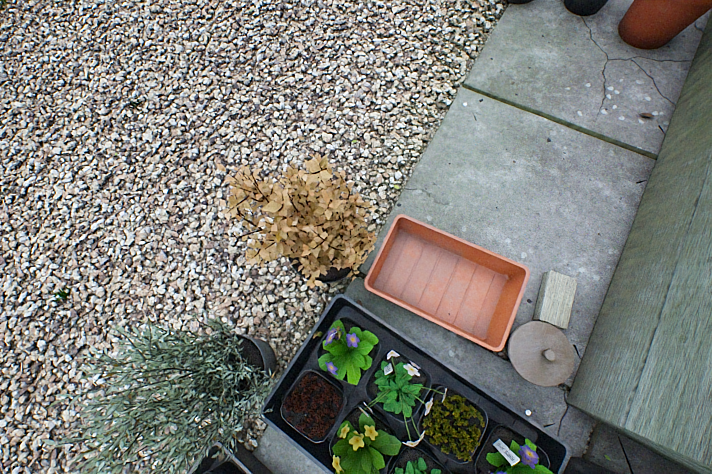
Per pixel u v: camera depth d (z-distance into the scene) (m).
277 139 0.832
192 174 0.842
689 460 0.377
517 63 0.840
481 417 0.521
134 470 0.653
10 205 0.863
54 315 0.765
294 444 0.557
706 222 0.508
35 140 0.903
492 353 0.648
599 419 0.535
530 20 0.873
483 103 0.814
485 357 0.645
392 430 0.544
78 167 0.864
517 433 0.526
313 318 0.712
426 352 0.580
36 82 0.965
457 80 0.851
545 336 0.571
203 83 0.918
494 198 0.740
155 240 0.785
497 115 0.801
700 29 0.818
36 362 0.726
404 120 0.820
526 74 0.828
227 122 0.865
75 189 0.845
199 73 0.923
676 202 0.598
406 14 0.933
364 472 0.492
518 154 0.766
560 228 0.708
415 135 0.819
